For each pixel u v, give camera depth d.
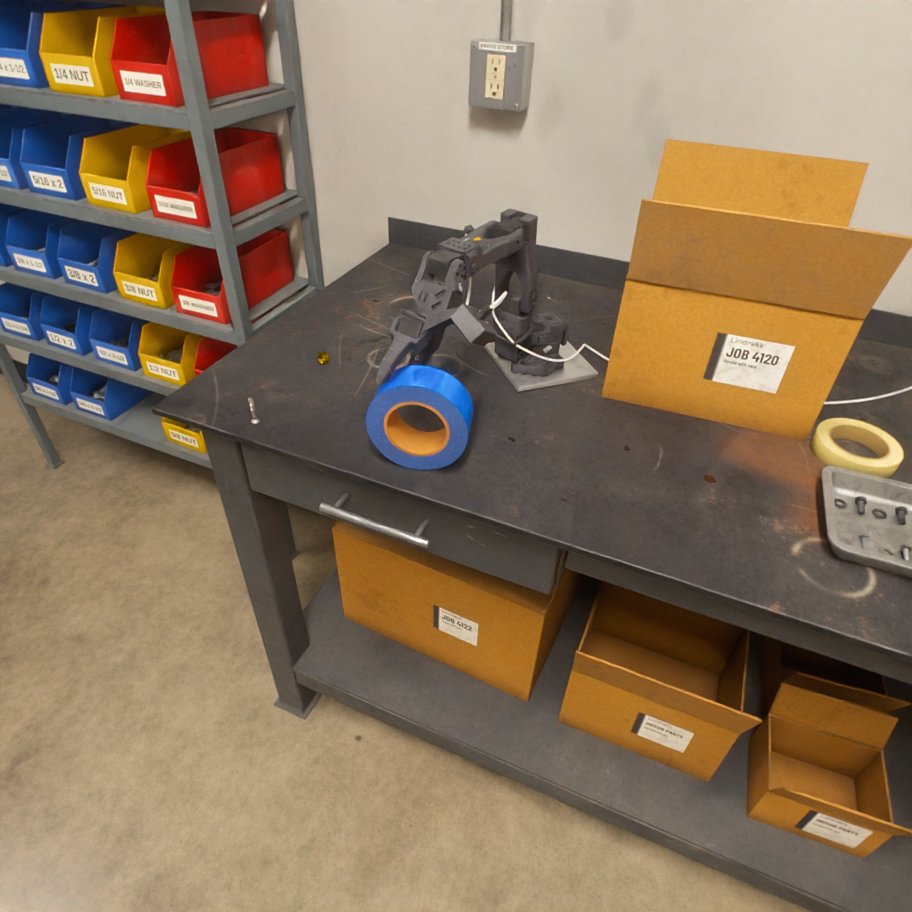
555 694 1.322
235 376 0.990
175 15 1.004
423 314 0.768
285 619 1.258
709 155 0.980
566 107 1.153
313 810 1.315
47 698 1.486
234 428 0.886
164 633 1.636
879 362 1.090
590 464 0.849
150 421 1.847
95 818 1.287
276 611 1.224
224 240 1.239
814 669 1.381
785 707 1.164
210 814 1.302
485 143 1.250
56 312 1.737
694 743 1.135
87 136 1.355
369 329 1.122
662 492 0.810
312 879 1.217
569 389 0.991
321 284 1.592
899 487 0.789
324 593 1.507
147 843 1.255
